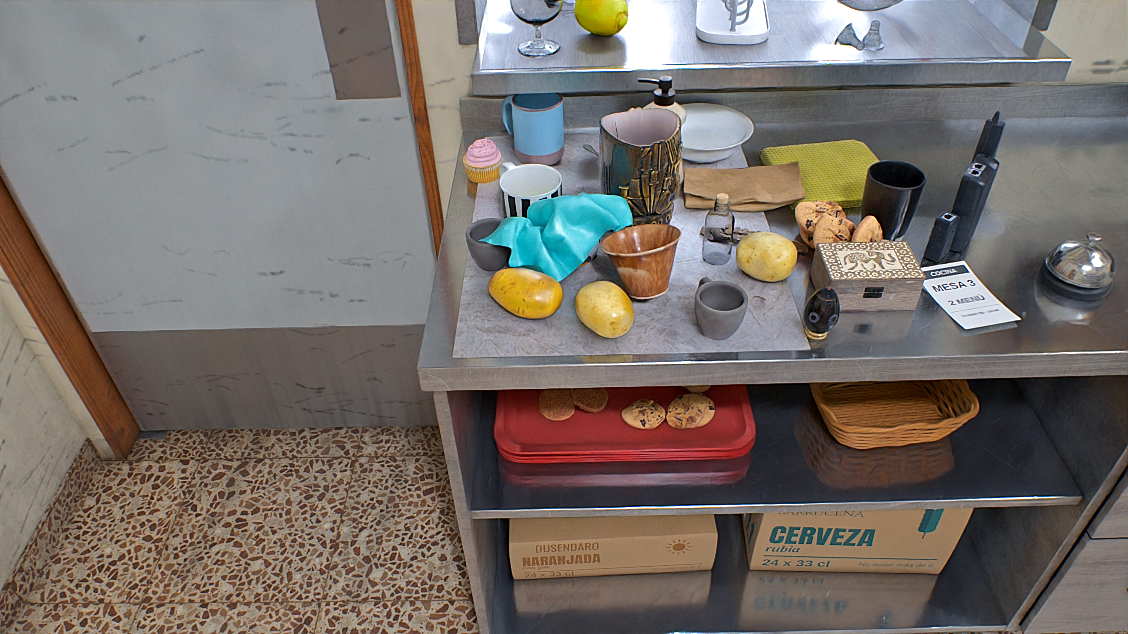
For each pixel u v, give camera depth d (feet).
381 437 6.810
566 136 4.580
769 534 4.975
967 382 4.752
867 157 4.212
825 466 4.317
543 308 3.280
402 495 6.349
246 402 6.652
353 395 6.598
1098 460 3.992
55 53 4.690
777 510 4.171
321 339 6.190
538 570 5.166
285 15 4.556
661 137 3.745
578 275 3.607
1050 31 4.351
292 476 6.521
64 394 6.217
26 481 5.803
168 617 5.602
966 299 3.408
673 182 3.668
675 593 5.140
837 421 4.247
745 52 4.088
